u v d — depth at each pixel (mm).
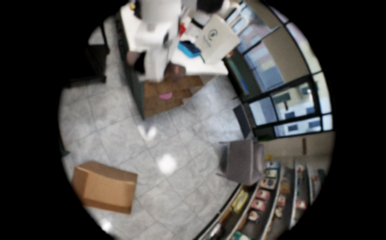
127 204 680
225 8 292
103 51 649
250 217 991
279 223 752
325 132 1044
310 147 1403
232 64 2047
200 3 99
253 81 2148
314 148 1315
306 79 1110
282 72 1428
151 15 87
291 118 1697
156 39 112
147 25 103
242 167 1108
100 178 601
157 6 75
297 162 1596
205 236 919
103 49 647
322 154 1146
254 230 879
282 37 1042
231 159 1321
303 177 1082
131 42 274
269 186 1357
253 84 2188
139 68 223
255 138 2494
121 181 557
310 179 877
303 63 997
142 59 218
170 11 90
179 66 288
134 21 287
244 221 1048
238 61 2178
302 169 1304
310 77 1033
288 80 1400
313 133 1300
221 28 332
